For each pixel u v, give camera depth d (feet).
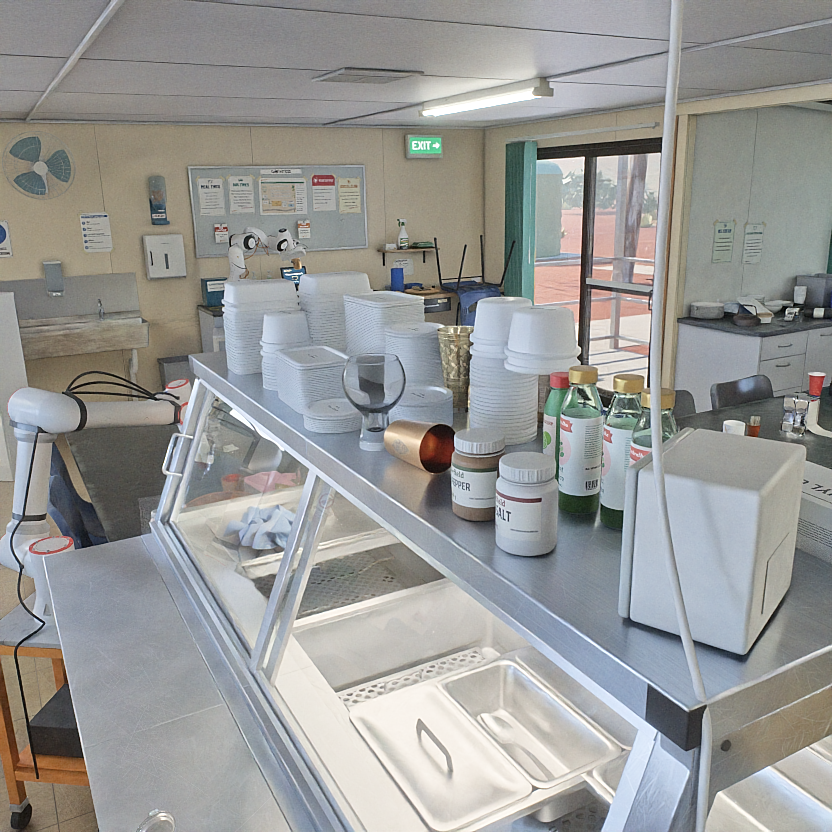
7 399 16.931
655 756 2.374
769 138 19.057
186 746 4.449
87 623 5.754
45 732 7.576
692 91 16.246
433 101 16.654
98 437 11.825
